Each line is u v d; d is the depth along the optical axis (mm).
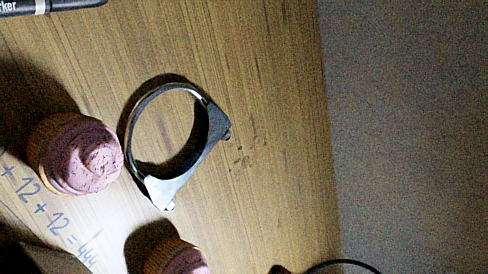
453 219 577
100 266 416
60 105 345
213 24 432
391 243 688
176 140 439
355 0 505
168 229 466
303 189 636
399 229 658
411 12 467
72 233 385
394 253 696
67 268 345
